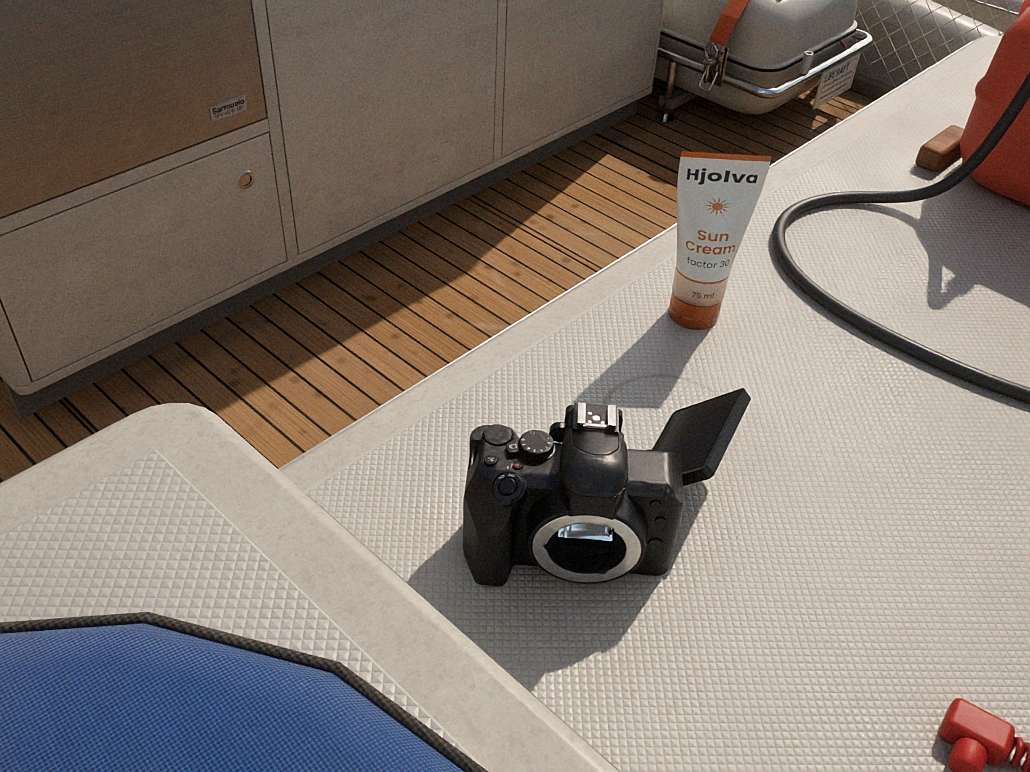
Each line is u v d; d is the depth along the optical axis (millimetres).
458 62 1976
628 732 508
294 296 1988
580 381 706
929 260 838
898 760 502
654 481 540
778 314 774
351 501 615
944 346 752
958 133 964
